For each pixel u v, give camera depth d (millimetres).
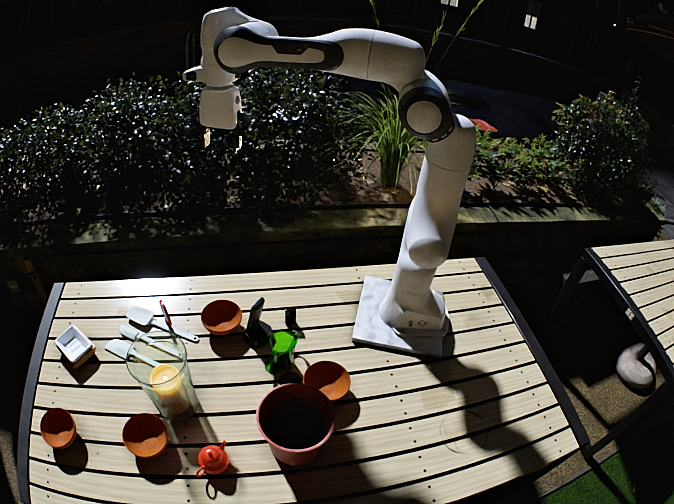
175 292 1170
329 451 845
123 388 891
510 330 1193
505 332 1185
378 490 786
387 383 1011
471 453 858
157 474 726
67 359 867
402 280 1047
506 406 971
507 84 7062
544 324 1934
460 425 922
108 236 1465
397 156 1863
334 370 993
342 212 1762
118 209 1621
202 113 869
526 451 858
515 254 2095
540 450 857
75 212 1583
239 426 867
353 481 790
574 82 7217
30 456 635
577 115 2160
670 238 3414
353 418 922
